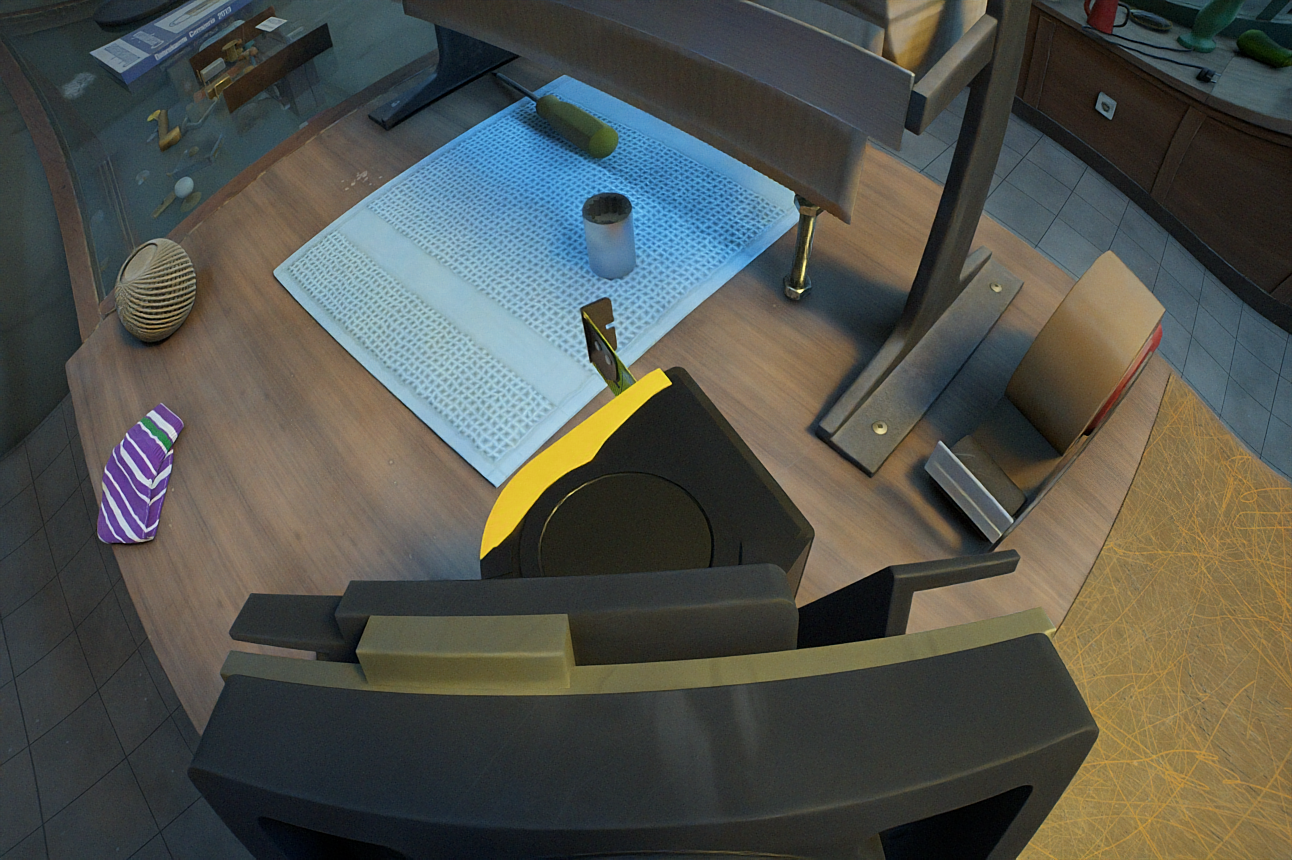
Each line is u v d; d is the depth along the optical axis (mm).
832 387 413
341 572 363
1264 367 1502
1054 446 328
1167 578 329
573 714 68
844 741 61
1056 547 352
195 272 499
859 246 472
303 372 435
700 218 485
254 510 383
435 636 73
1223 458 368
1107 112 1704
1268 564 321
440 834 55
